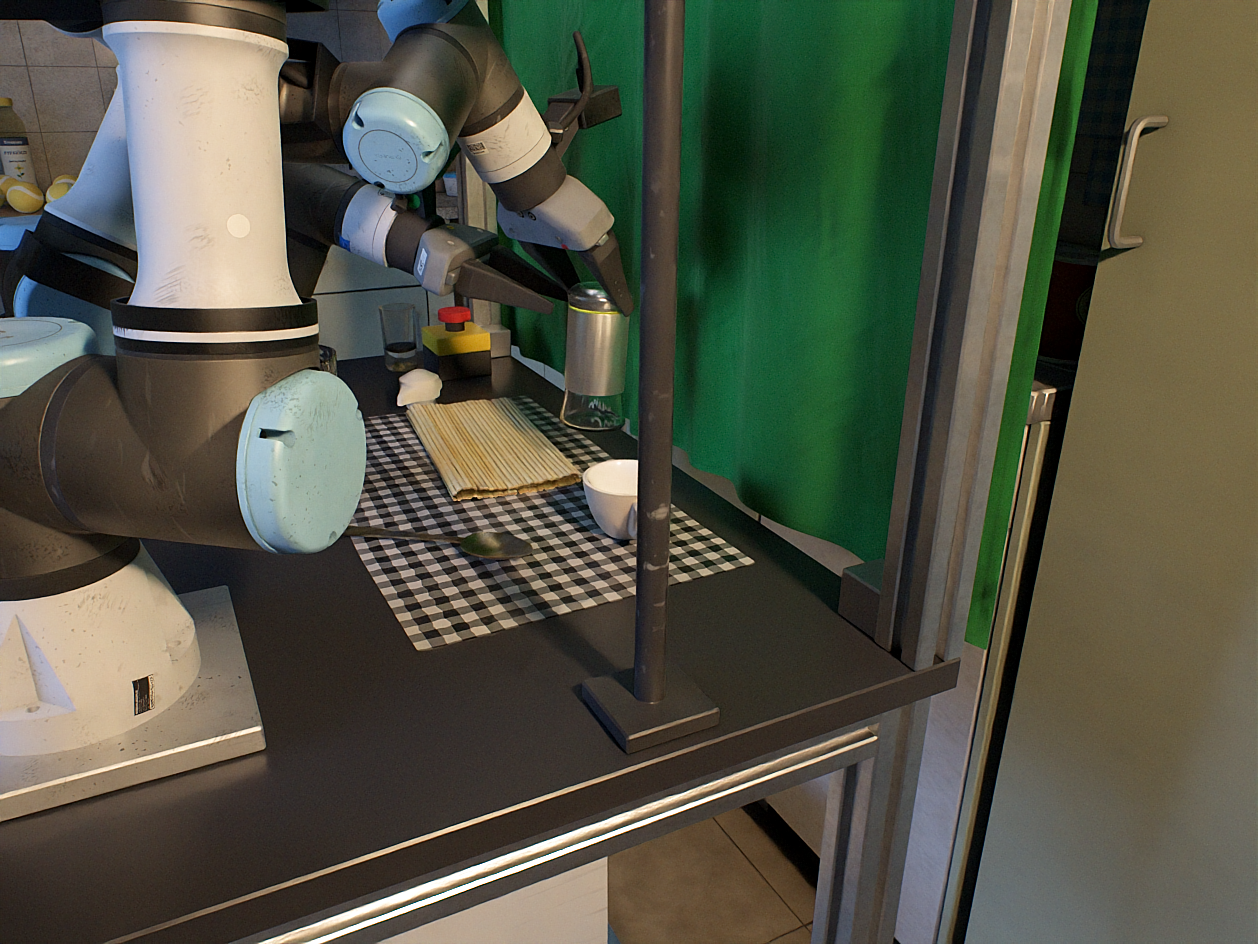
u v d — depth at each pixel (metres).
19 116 2.308
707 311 0.842
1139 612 0.868
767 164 0.723
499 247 0.864
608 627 0.639
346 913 0.479
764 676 0.588
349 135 0.579
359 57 2.614
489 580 0.696
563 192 0.727
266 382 0.428
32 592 0.477
